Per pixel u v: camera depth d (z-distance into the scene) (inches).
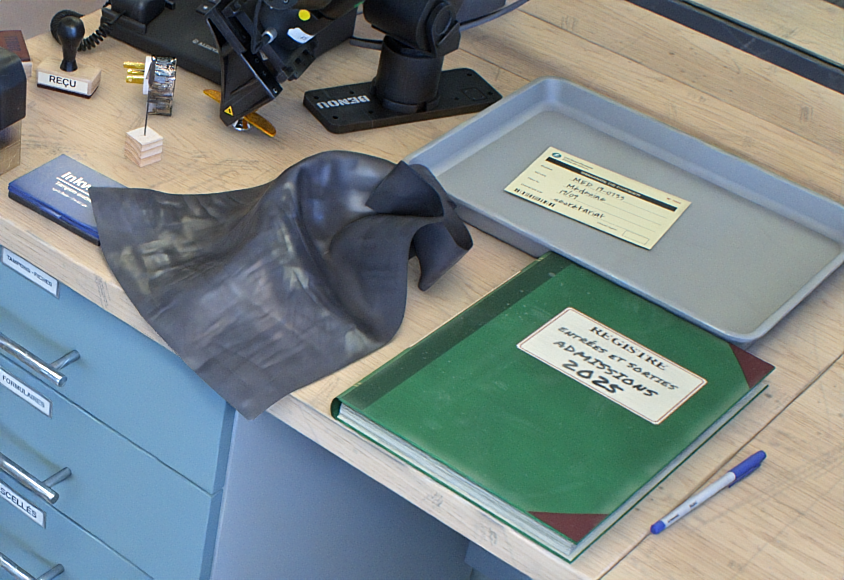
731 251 61.77
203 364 55.58
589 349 55.53
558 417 52.80
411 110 67.22
